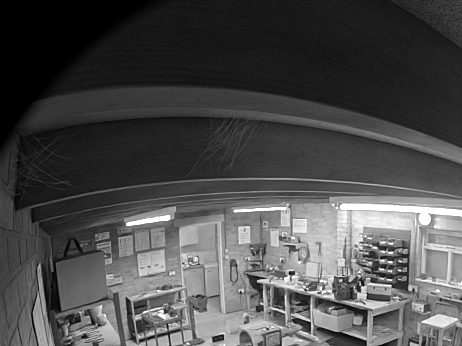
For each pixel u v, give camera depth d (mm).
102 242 5340
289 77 202
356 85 245
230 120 724
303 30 191
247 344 3752
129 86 131
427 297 5346
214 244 9455
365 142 1054
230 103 208
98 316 2007
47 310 1433
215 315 7720
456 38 304
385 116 279
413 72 286
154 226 6034
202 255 9288
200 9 132
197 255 9175
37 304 809
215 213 6919
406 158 1215
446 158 1365
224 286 7596
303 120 812
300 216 6816
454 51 323
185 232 8434
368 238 5565
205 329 6843
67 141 461
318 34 201
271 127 810
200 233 9041
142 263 6073
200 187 1283
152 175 642
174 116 617
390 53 257
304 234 6866
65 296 1444
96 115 452
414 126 310
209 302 8782
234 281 7746
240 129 752
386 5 230
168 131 627
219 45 157
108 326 2026
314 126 887
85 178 528
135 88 136
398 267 5451
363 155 1065
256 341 3550
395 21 246
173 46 136
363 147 1054
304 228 6813
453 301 5054
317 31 199
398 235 5393
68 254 2505
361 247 5976
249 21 160
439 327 4219
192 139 676
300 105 232
